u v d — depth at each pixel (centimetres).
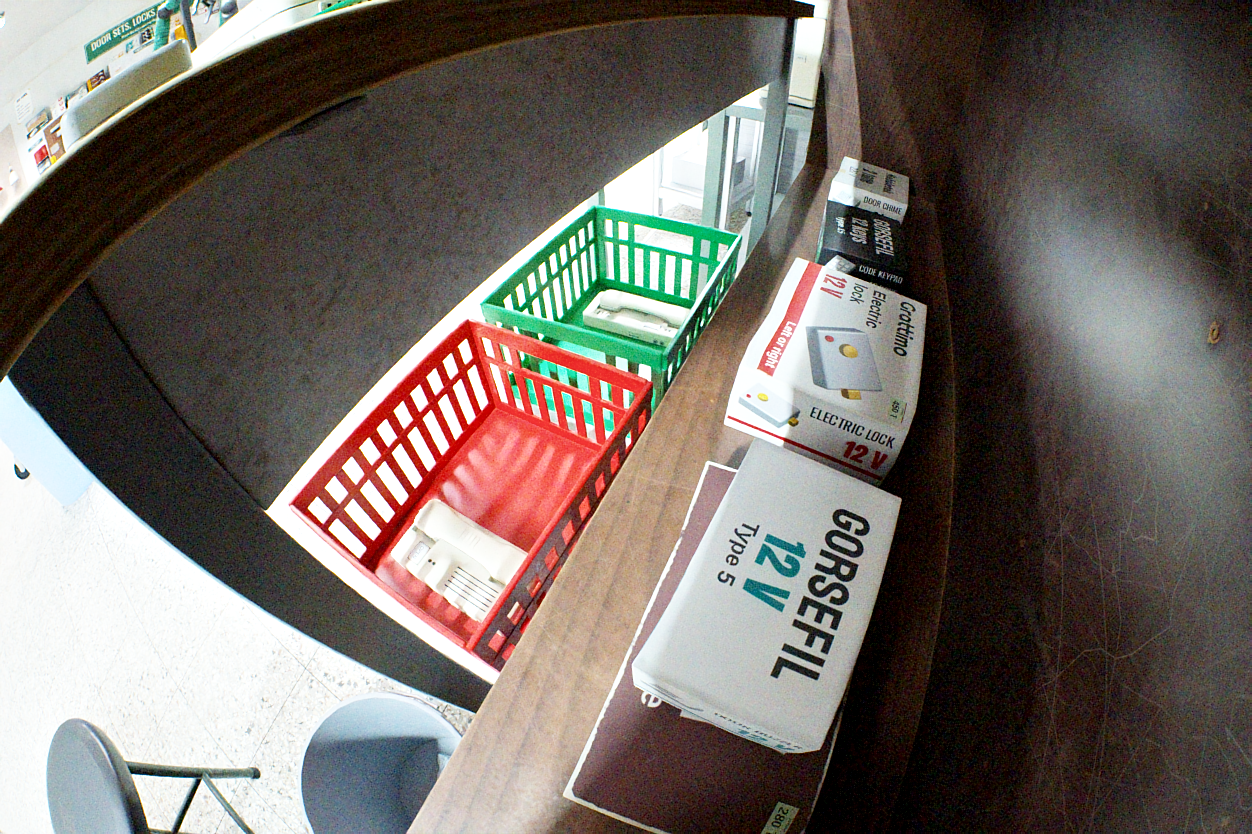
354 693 70.3
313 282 12.4
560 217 24.3
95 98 5.4
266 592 12.6
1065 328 20.1
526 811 19.7
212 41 13.8
